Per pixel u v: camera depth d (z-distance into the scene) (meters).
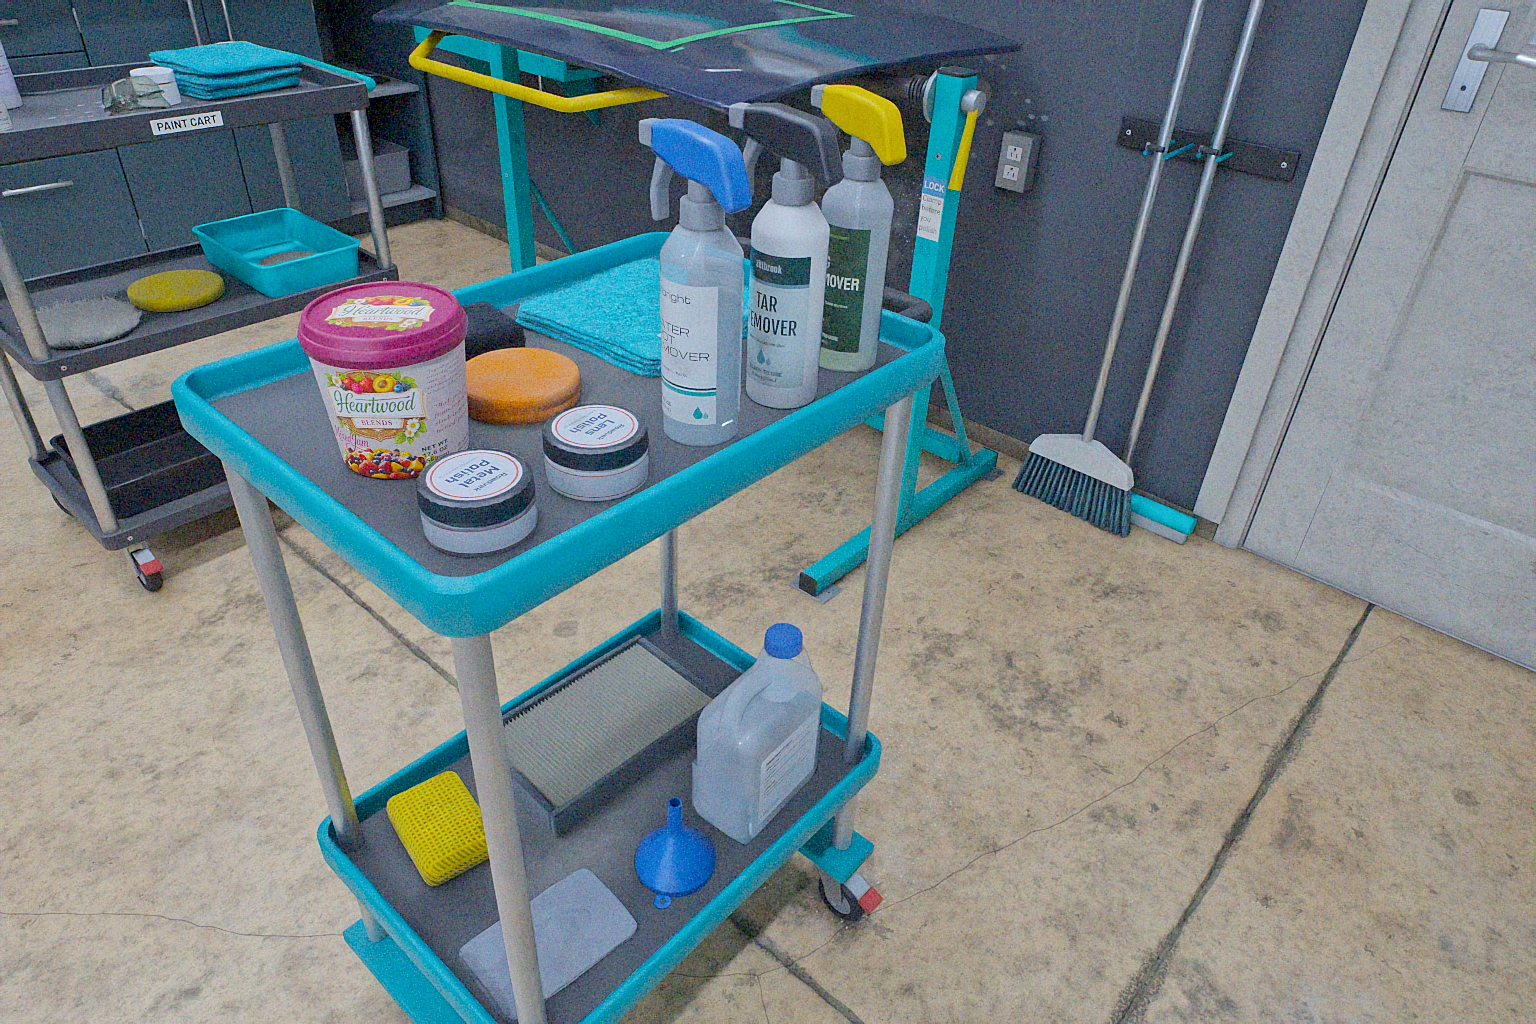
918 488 2.338
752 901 1.414
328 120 3.259
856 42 1.735
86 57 2.707
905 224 2.415
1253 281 1.936
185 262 2.048
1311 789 1.633
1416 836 1.563
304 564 1.999
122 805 1.501
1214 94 1.851
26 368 1.639
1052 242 2.181
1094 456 2.174
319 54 3.156
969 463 2.326
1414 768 1.681
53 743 1.593
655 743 1.204
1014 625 1.942
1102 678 1.829
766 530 2.169
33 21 2.592
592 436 0.715
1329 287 1.854
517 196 2.579
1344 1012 1.317
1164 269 2.042
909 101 1.716
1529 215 1.630
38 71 2.641
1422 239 1.738
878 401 0.867
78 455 1.714
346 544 0.652
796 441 0.793
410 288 0.743
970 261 2.336
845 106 0.813
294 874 1.417
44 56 2.638
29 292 1.886
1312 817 1.585
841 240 0.845
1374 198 1.760
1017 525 2.229
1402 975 1.365
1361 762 1.687
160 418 2.101
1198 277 2.003
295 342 0.856
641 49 1.610
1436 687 1.850
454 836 1.085
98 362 1.670
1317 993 1.338
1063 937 1.390
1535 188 1.618
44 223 2.786
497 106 2.472
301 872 1.421
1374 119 1.702
